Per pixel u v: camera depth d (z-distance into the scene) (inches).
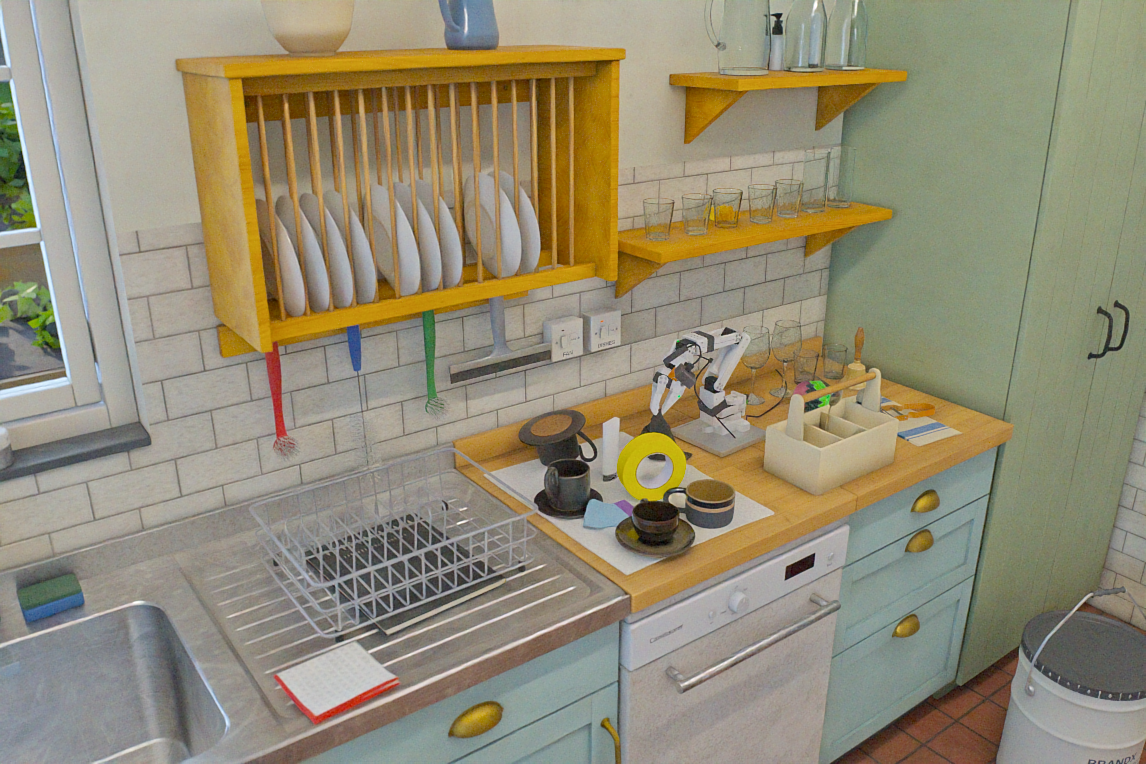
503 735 62.95
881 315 101.75
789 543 74.96
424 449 80.54
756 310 100.82
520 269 73.80
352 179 70.00
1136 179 93.72
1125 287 99.31
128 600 63.93
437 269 66.67
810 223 89.34
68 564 65.11
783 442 79.32
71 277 63.60
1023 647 91.37
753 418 92.34
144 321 64.10
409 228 64.24
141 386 65.46
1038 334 90.50
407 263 65.64
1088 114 84.32
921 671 97.96
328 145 68.15
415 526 67.83
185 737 66.00
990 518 96.34
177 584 65.79
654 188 87.51
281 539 71.78
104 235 63.51
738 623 73.92
